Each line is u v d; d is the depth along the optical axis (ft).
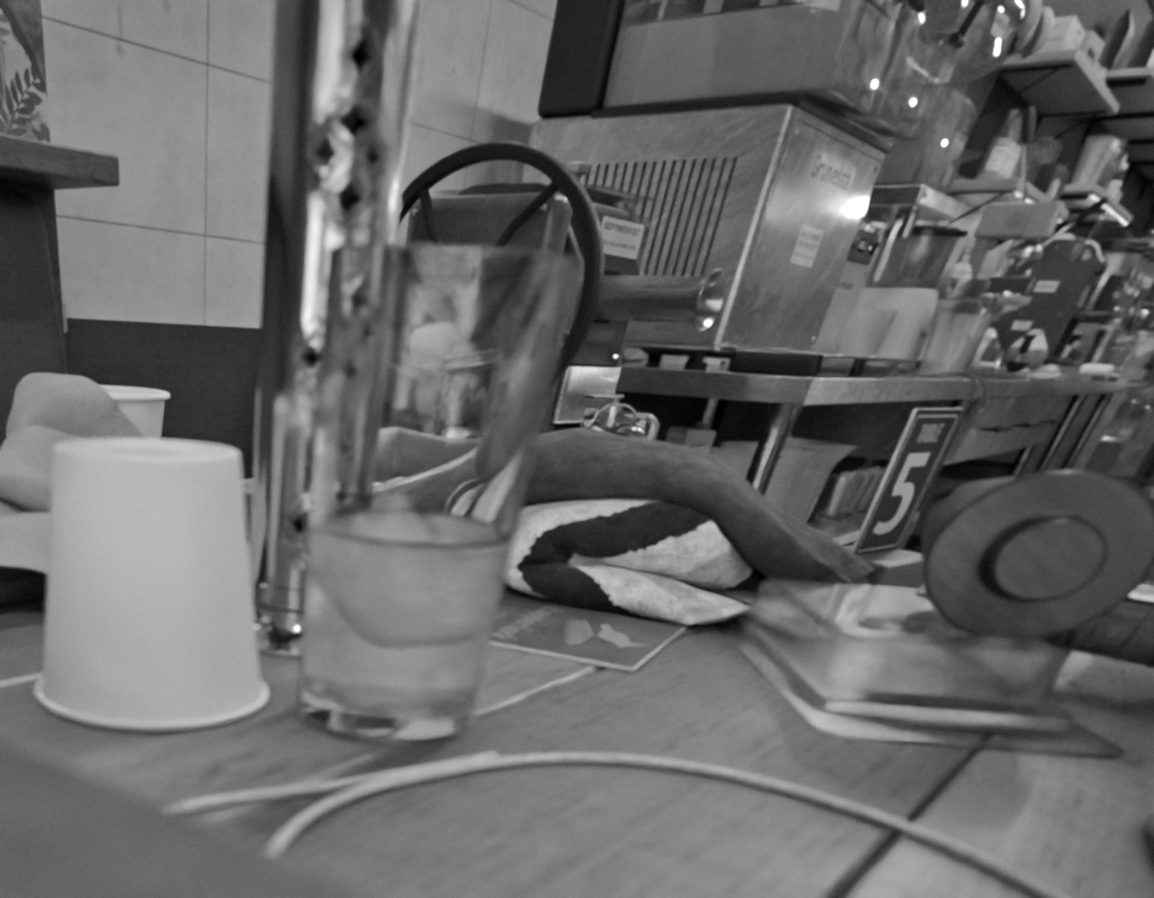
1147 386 14.152
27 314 3.589
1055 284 12.452
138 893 0.335
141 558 0.935
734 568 1.579
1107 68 11.705
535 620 1.489
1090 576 1.097
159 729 1.025
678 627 1.492
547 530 1.563
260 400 1.157
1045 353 12.321
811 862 0.832
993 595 1.174
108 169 3.355
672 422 8.564
